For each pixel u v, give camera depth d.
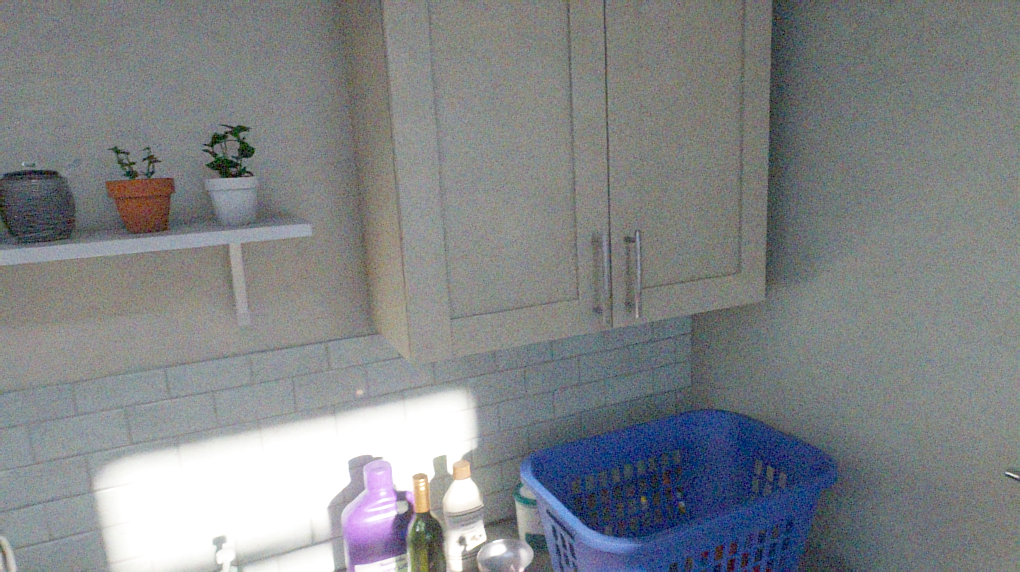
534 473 1.328
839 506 1.384
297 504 1.371
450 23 1.033
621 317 1.253
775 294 1.471
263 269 1.278
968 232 1.073
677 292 1.302
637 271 1.201
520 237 1.144
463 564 1.405
